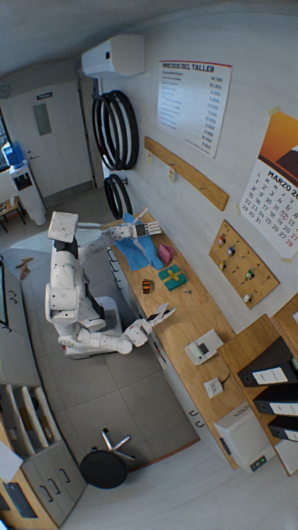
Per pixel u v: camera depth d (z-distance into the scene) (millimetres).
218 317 1166
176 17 338
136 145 1211
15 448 809
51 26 343
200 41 379
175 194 1139
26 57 781
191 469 859
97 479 765
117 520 445
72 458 1146
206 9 226
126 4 250
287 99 304
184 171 922
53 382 1672
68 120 2182
